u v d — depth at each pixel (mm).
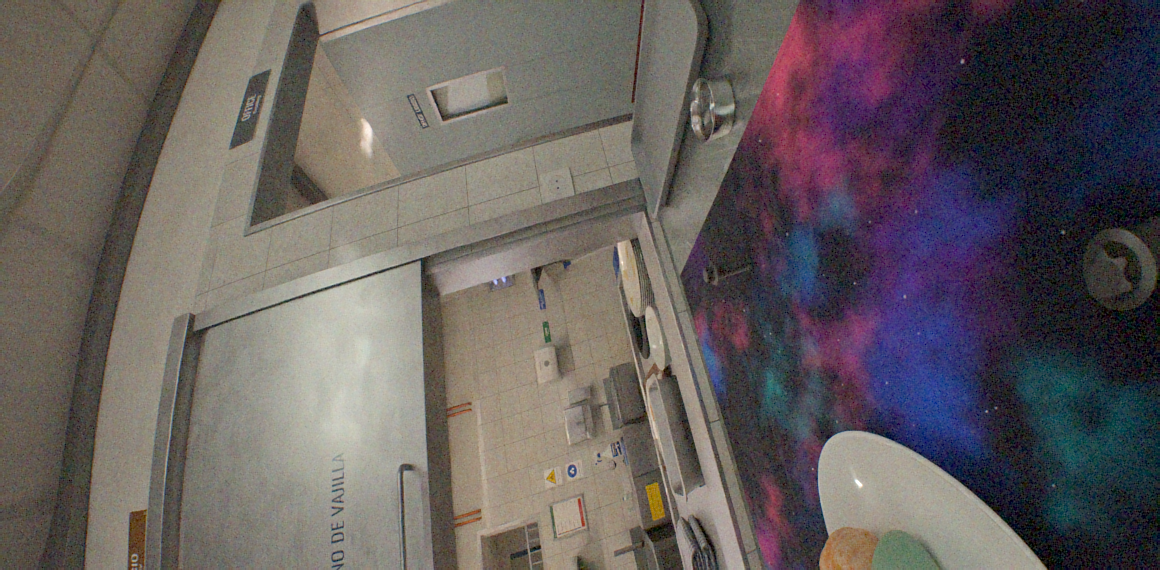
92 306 756
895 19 214
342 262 828
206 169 968
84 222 765
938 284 220
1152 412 103
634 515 2871
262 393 693
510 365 3347
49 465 568
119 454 662
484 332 3470
